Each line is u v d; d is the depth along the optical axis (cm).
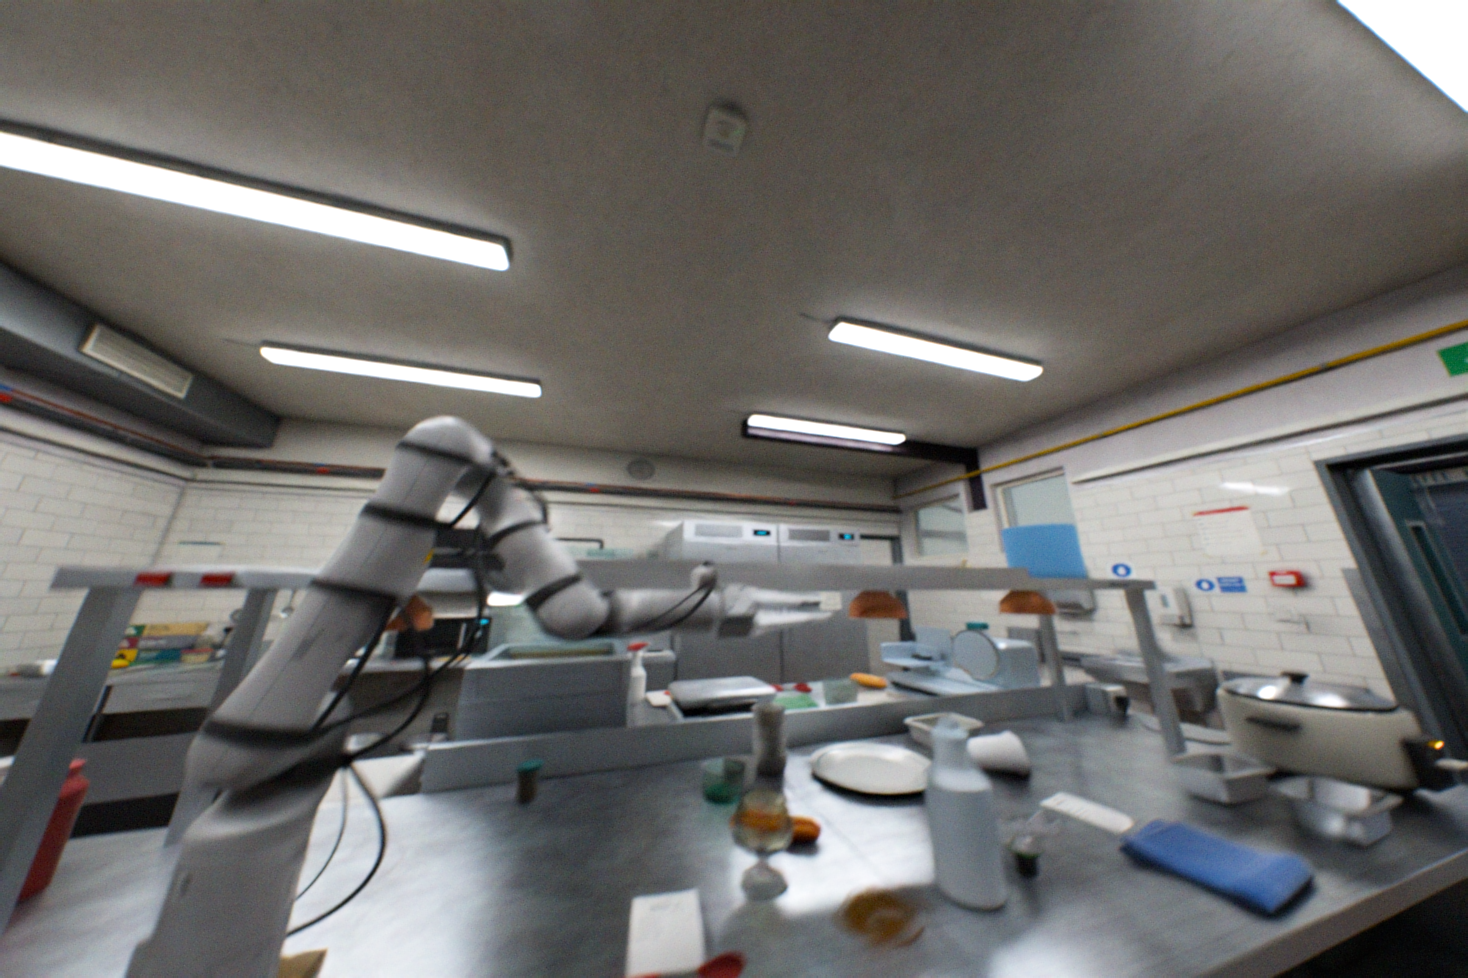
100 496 230.8
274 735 41.1
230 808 42.0
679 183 130.4
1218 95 107.4
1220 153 121.6
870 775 90.6
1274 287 175.4
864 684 178.2
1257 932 49.5
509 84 104.9
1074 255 158.6
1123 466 258.8
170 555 265.6
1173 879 58.6
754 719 98.1
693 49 98.2
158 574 53.5
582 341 212.8
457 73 102.7
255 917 39.5
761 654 293.4
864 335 196.4
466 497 58.9
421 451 51.2
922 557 426.7
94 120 112.8
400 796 110.4
